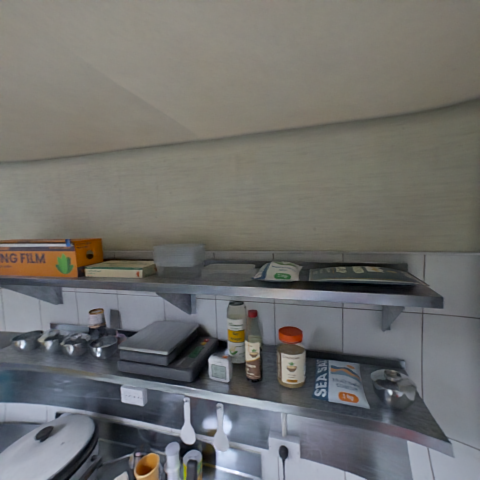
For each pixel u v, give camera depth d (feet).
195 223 3.793
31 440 3.770
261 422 3.832
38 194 4.563
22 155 4.164
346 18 1.500
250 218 3.554
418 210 2.998
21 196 4.673
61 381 4.880
